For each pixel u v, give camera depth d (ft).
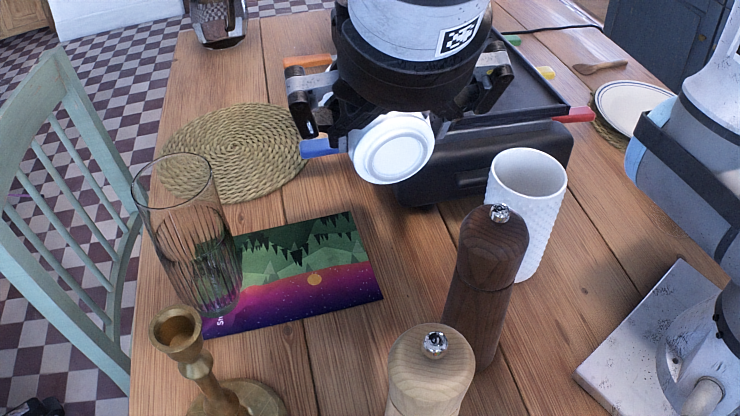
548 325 1.472
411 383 0.800
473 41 0.715
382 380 1.366
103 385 3.868
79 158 2.366
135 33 9.239
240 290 1.599
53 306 1.780
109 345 2.115
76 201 2.289
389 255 1.701
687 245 1.676
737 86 0.912
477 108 1.077
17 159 1.835
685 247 1.670
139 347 1.440
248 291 1.596
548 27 3.011
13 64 8.813
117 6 9.263
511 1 3.391
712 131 0.969
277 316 1.525
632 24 6.249
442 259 1.681
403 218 1.825
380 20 0.633
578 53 2.794
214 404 1.099
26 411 3.287
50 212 2.034
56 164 6.170
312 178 1.997
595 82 2.541
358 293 1.584
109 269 4.827
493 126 1.707
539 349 1.413
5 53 9.330
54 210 5.497
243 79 2.599
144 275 1.650
